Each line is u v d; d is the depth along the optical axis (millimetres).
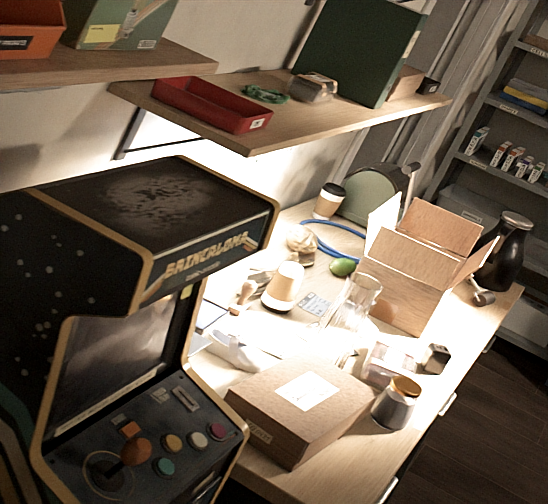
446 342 1954
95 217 989
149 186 1129
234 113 1445
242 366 1557
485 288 2346
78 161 1417
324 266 2119
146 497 1035
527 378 3772
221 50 1651
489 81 3831
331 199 2383
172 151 1686
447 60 3658
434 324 2023
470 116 3858
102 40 1055
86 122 1380
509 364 3841
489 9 3601
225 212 1137
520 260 2360
